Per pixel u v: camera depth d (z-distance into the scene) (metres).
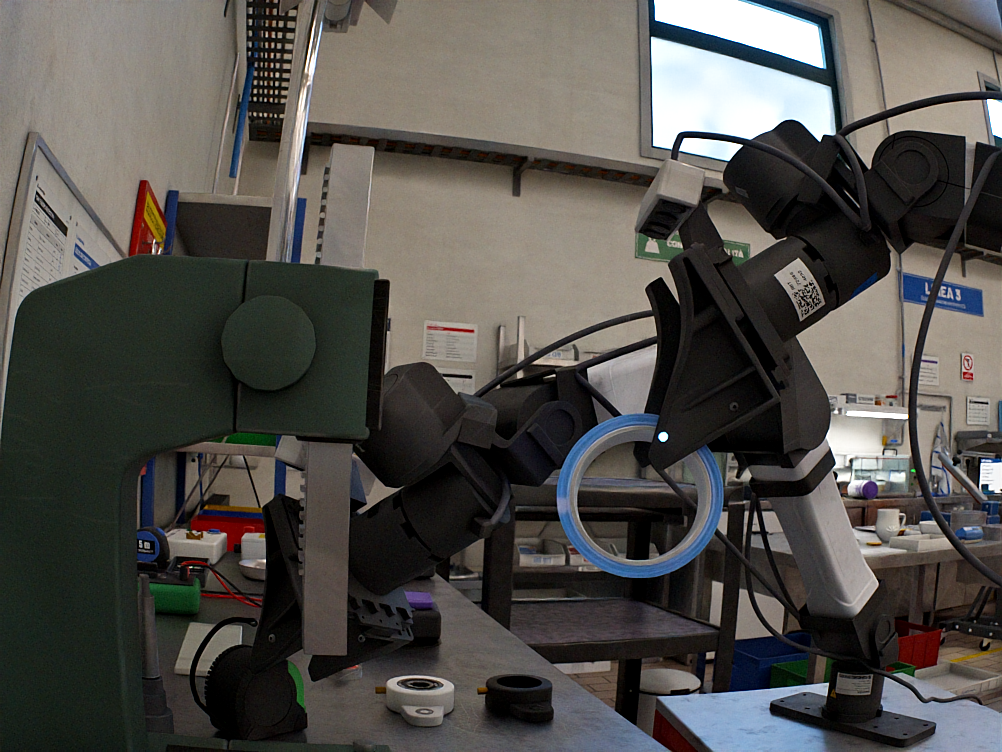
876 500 4.477
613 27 4.867
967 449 5.491
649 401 0.527
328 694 0.695
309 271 0.417
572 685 0.776
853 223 0.481
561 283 4.650
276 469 2.013
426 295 4.432
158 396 0.392
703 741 0.745
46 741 0.357
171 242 1.969
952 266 5.559
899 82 5.566
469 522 0.519
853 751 0.678
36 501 0.368
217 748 0.455
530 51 4.696
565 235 4.676
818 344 5.122
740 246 4.996
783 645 2.924
